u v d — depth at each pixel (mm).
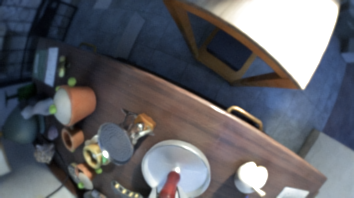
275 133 982
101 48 745
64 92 136
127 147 130
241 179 186
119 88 198
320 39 134
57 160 309
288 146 1000
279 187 224
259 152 205
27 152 235
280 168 210
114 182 268
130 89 197
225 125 198
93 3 597
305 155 893
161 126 210
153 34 850
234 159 214
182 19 267
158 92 194
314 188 218
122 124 147
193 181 231
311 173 206
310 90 819
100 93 205
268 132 987
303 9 120
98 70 192
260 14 147
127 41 798
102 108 214
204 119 199
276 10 137
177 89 190
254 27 157
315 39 138
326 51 658
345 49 519
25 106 154
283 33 151
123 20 666
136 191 270
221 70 757
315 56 150
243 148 206
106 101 209
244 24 158
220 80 915
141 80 191
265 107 930
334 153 585
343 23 335
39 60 185
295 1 117
